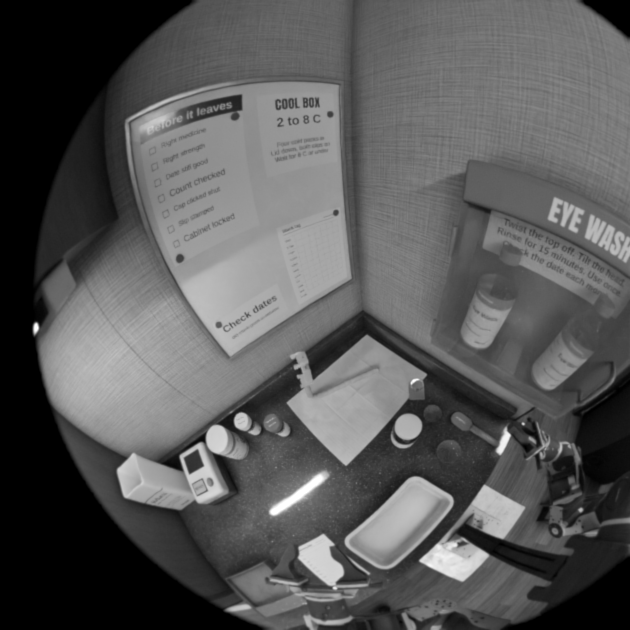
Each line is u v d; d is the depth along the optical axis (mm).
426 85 193
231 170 206
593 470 546
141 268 149
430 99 207
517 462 889
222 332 309
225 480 242
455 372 498
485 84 146
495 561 326
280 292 389
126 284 129
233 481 264
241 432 379
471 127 203
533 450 241
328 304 539
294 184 304
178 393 249
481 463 348
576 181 149
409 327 550
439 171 278
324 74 209
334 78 227
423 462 368
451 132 226
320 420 444
